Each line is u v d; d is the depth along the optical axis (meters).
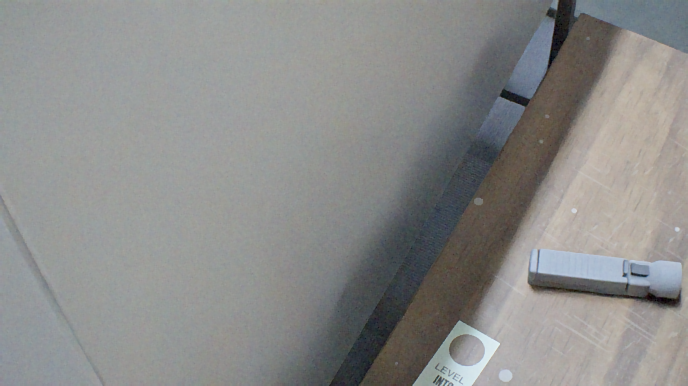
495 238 1.183
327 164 0.972
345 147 1.000
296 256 0.990
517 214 1.201
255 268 0.904
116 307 0.693
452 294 1.143
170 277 0.754
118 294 0.689
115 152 0.618
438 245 2.242
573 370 1.085
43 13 0.499
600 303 1.130
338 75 0.910
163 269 0.739
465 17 1.212
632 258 1.162
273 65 0.778
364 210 1.136
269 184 0.861
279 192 0.889
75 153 0.577
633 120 1.276
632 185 1.219
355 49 0.923
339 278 1.148
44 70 0.519
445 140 1.346
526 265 1.161
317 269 1.064
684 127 1.268
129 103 0.611
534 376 1.083
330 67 0.885
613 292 1.131
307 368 1.168
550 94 1.302
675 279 1.101
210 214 0.777
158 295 0.747
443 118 1.294
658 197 1.208
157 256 0.722
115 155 0.619
